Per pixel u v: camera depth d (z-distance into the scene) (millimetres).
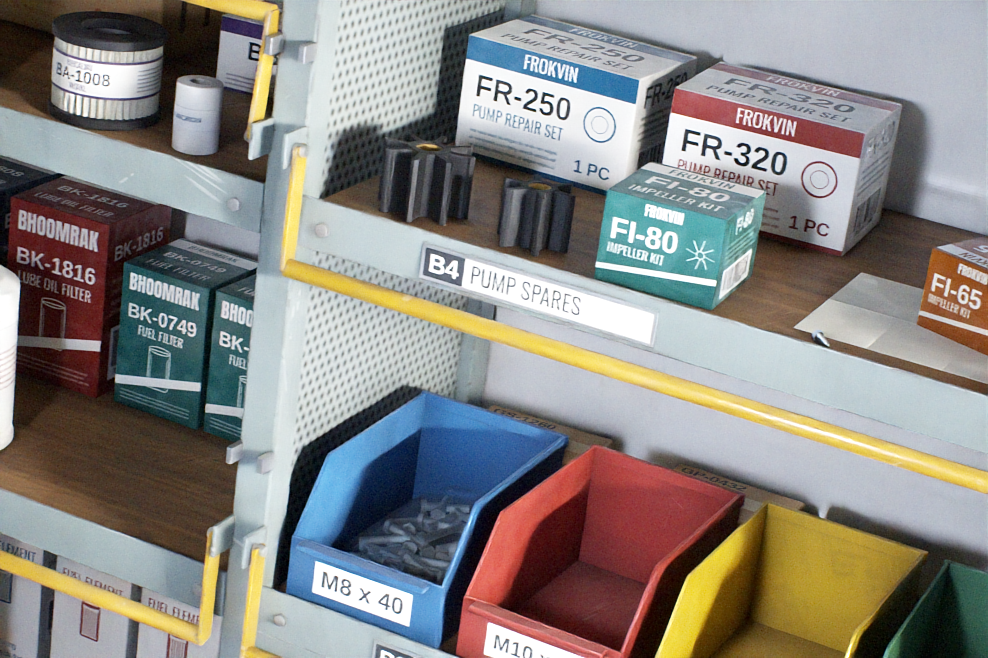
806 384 1777
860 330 1842
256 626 2066
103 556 2139
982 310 1820
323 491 2082
